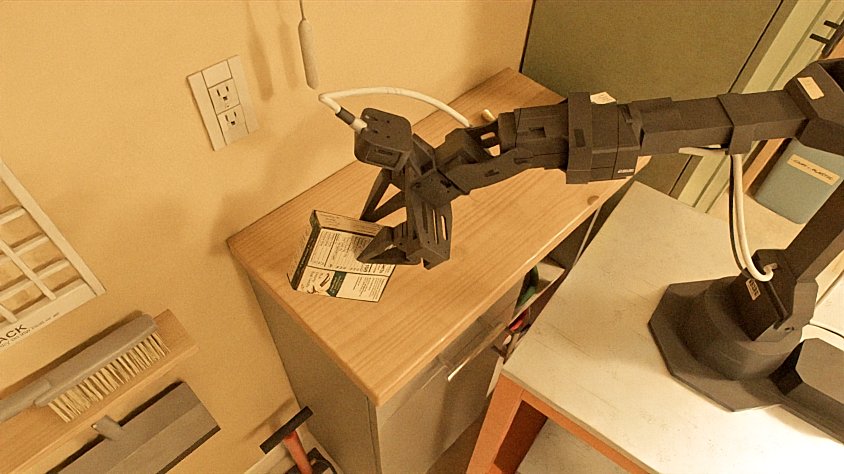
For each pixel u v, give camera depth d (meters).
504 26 1.044
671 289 0.833
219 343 0.975
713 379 0.741
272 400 1.259
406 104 0.961
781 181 2.034
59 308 0.643
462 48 0.985
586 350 0.772
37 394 0.669
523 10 1.060
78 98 0.552
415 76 0.933
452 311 0.756
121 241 0.692
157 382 0.912
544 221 0.867
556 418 0.749
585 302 0.823
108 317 0.750
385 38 0.824
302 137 0.819
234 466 1.318
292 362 1.077
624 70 0.998
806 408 0.720
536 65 1.140
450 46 0.955
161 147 0.653
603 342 0.781
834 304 0.836
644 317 0.810
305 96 0.774
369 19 0.777
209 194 0.751
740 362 0.710
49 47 0.507
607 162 0.449
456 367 0.821
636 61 0.971
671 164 1.036
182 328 0.804
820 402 0.699
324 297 0.764
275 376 1.201
